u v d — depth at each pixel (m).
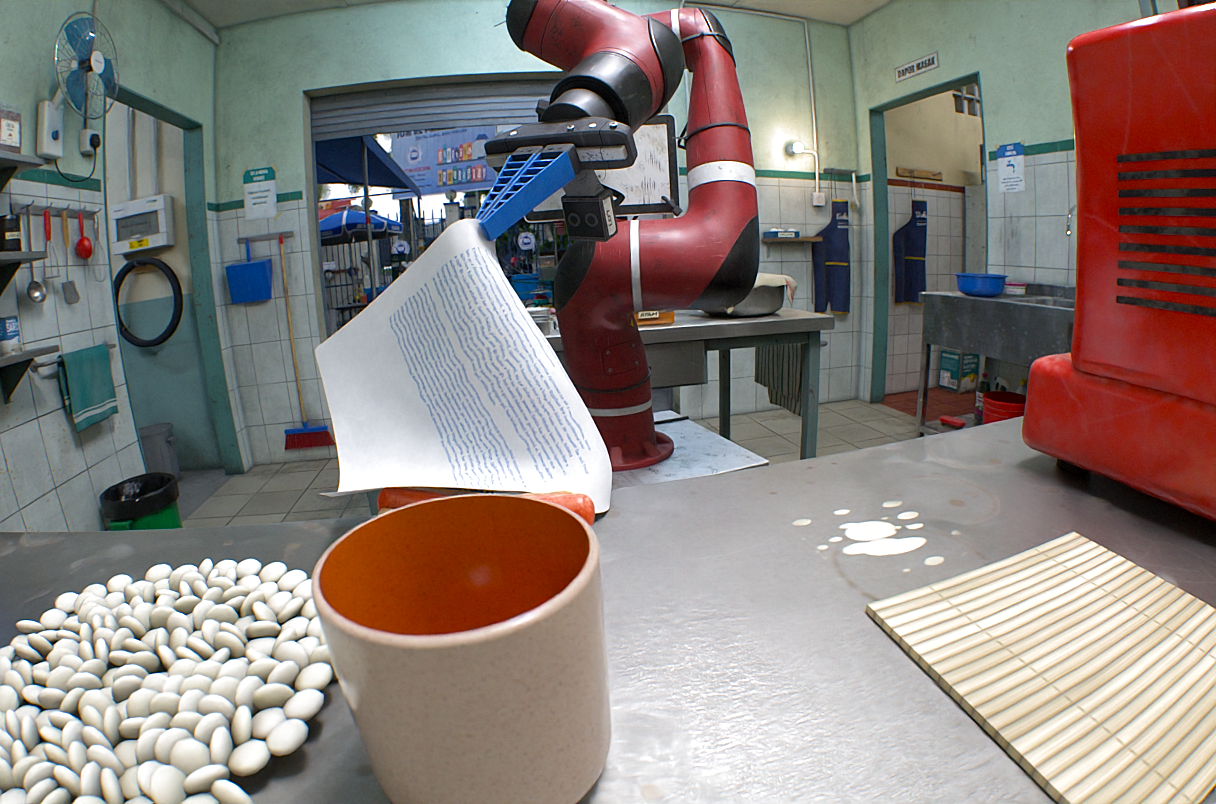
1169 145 0.200
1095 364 0.279
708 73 0.759
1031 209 2.154
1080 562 0.214
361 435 0.374
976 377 3.750
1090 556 0.216
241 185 2.695
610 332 0.846
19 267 1.067
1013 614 0.191
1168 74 0.186
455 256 0.348
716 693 0.184
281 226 2.800
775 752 0.153
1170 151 0.200
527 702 0.115
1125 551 0.218
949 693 0.162
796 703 0.173
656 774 0.149
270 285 2.805
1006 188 2.282
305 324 2.942
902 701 0.165
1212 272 0.188
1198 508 0.204
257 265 2.728
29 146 1.164
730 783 0.143
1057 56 1.786
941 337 2.291
